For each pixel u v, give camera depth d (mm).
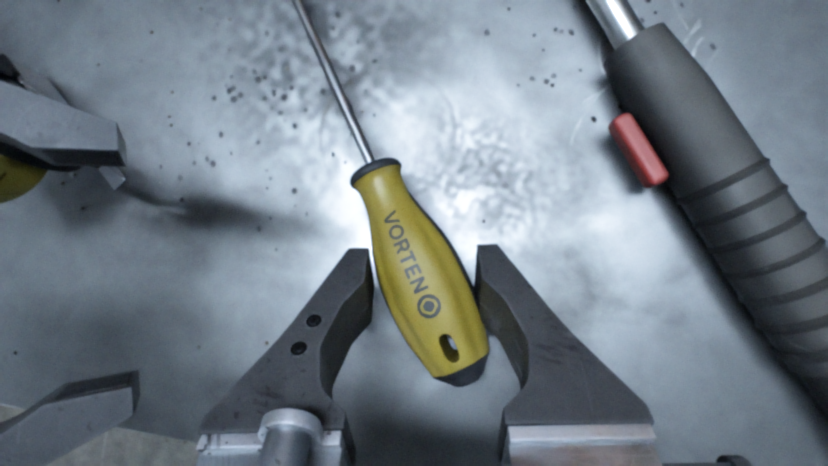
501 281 164
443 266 176
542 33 212
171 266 225
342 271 171
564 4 212
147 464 1156
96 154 134
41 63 247
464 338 172
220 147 228
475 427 199
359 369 208
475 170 210
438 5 220
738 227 166
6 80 209
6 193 194
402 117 217
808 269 159
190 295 223
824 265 159
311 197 219
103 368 225
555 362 136
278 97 227
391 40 222
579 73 208
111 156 138
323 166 220
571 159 205
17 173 191
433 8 221
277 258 219
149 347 223
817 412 183
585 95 207
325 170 220
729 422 187
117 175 233
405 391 205
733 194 166
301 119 224
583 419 122
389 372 206
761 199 162
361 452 205
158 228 228
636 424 121
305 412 115
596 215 201
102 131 131
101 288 229
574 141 206
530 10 214
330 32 227
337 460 118
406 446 202
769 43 199
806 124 194
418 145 215
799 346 164
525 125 209
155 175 231
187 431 216
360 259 177
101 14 245
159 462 1152
